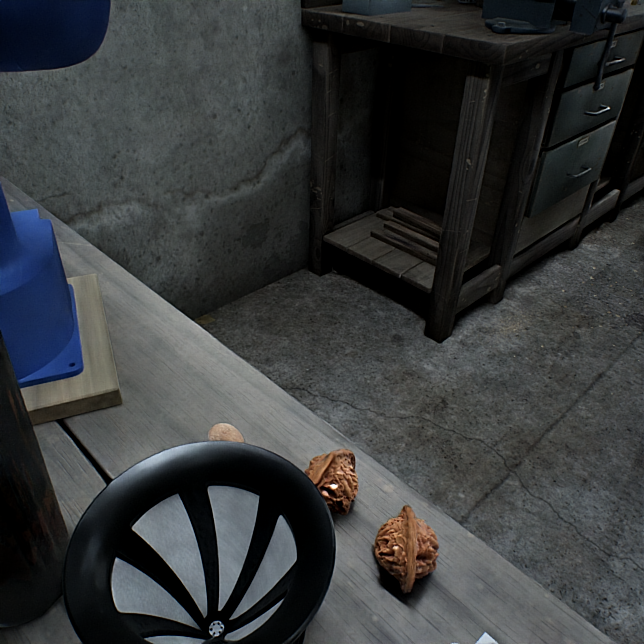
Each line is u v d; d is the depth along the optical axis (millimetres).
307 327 1903
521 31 1392
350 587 322
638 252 2362
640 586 1195
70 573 239
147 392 446
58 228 664
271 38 1660
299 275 2168
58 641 296
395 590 321
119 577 258
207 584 296
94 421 420
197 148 1645
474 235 2033
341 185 2156
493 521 1315
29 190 1369
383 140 2100
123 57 1388
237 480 291
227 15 1532
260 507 287
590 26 1300
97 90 1379
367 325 1918
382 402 1623
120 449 399
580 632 304
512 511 1338
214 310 1972
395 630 303
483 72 1383
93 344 465
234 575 297
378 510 363
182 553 291
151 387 451
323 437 412
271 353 1790
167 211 1666
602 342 1866
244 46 1609
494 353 1810
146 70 1442
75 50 334
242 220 1884
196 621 291
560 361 1784
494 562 336
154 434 411
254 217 1916
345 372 1724
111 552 257
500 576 329
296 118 1858
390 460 1454
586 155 1974
